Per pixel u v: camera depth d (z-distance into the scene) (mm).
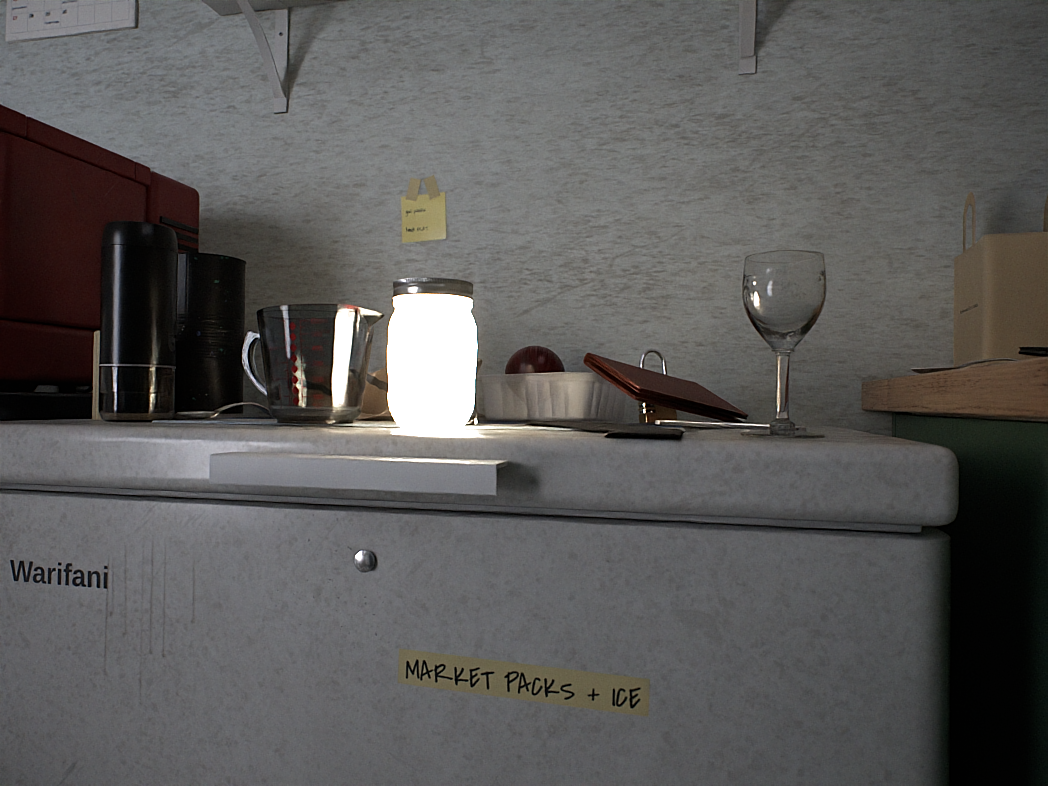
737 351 1138
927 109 1082
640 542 581
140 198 1108
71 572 701
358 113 1286
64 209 978
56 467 702
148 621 681
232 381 959
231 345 957
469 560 613
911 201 1085
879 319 1093
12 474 714
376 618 631
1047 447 583
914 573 537
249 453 639
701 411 855
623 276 1179
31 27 1436
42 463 705
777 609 558
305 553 646
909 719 536
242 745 658
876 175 1096
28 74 1446
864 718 543
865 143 1100
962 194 1070
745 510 562
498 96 1229
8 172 900
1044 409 493
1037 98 1050
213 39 1353
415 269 1259
